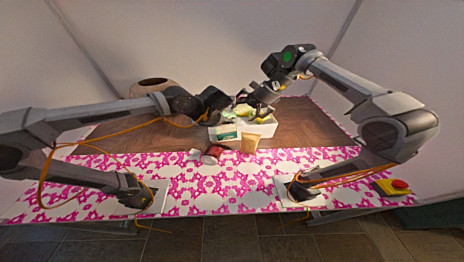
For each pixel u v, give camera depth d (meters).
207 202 0.538
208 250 1.109
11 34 0.555
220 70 0.988
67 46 0.762
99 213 0.510
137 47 0.854
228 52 0.897
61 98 0.719
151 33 0.801
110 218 0.498
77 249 1.115
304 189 0.488
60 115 0.226
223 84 1.075
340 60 0.865
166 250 1.110
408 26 0.552
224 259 1.070
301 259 1.069
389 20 0.611
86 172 0.341
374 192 0.566
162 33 0.803
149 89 0.773
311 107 1.036
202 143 0.767
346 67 0.827
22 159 0.226
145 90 0.772
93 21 0.749
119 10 0.719
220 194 0.561
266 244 1.136
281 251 1.104
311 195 0.470
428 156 0.518
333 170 0.357
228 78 1.038
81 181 0.330
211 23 0.777
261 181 0.602
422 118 0.220
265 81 0.447
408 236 1.174
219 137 0.668
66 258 1.075
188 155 0.707
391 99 0.234
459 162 0.451
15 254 1.093
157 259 1.070
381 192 0.547
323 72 0.294
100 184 0.366
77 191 0.570
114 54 0.879
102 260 1.067
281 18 0.772
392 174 0.626
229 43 0.858
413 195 0.556
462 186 0.448
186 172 0.635
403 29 0.568
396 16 0.587
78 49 0.822
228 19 0.766
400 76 0.585
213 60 0.932
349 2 0.732
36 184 0.593
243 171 0.638
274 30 0.815
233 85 1.085
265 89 0.429
